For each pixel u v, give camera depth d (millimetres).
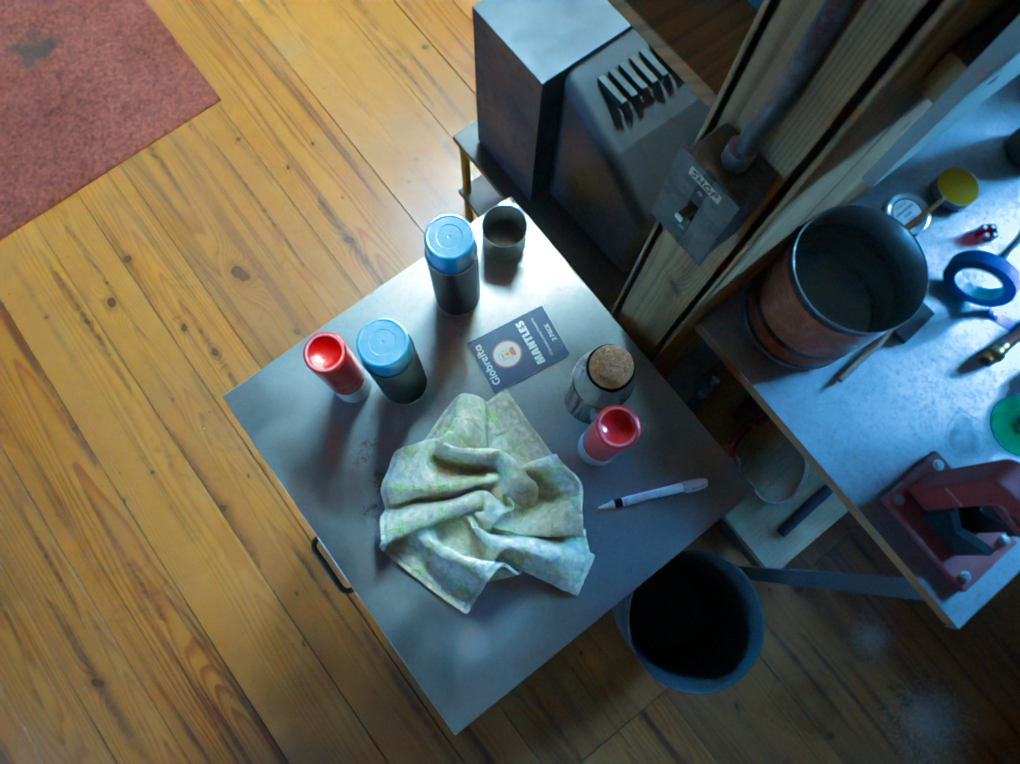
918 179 986
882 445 897
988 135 1005
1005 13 461
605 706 1618
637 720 1612
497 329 1010
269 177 1929
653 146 974
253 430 977
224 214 1903
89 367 1800
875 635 1658
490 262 1038
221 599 1668
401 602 924
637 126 961
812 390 913
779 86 469
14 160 1932
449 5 2066
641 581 933
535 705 1618
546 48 928
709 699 1623
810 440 898
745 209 575
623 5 631
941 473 835
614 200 1021
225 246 1881
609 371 805
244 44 2031
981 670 1640
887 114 524
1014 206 978
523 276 1033
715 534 1711
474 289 951
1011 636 1658
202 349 1813
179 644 1644
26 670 1626
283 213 1904
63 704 1609
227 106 1982
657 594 1674
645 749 1597
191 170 1933
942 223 971
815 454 893
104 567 1683
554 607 924
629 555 941
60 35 2030
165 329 1825
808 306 774
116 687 1620
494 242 1032
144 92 1985
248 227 1894
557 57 924
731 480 965
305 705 1614
